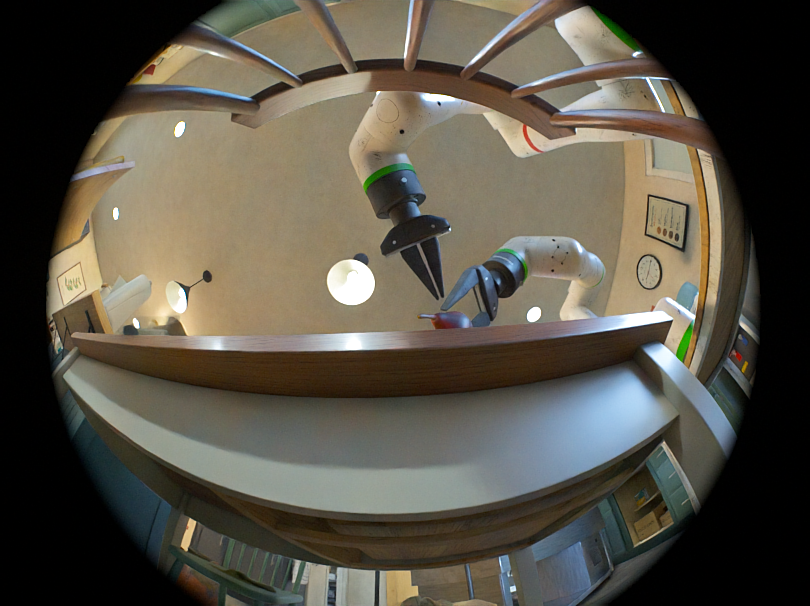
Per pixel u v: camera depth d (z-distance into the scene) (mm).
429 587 719
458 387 205
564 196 1667
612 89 185
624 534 744
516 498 116
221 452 139
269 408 189
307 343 195
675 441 112
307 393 204
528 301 2104
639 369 193
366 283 1555
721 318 173
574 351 196
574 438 144
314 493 124
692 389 116
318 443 161
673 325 360
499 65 1156
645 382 173
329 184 1622
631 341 198
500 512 198
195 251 1748
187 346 186
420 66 173
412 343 192
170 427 145
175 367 193
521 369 200
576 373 210
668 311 386
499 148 1517
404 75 190
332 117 1382
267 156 1469
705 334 158
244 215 1664
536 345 189
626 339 196
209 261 1807
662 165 962
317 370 192
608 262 1933
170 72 666
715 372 254
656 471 766
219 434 154
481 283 496
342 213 1728
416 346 188
